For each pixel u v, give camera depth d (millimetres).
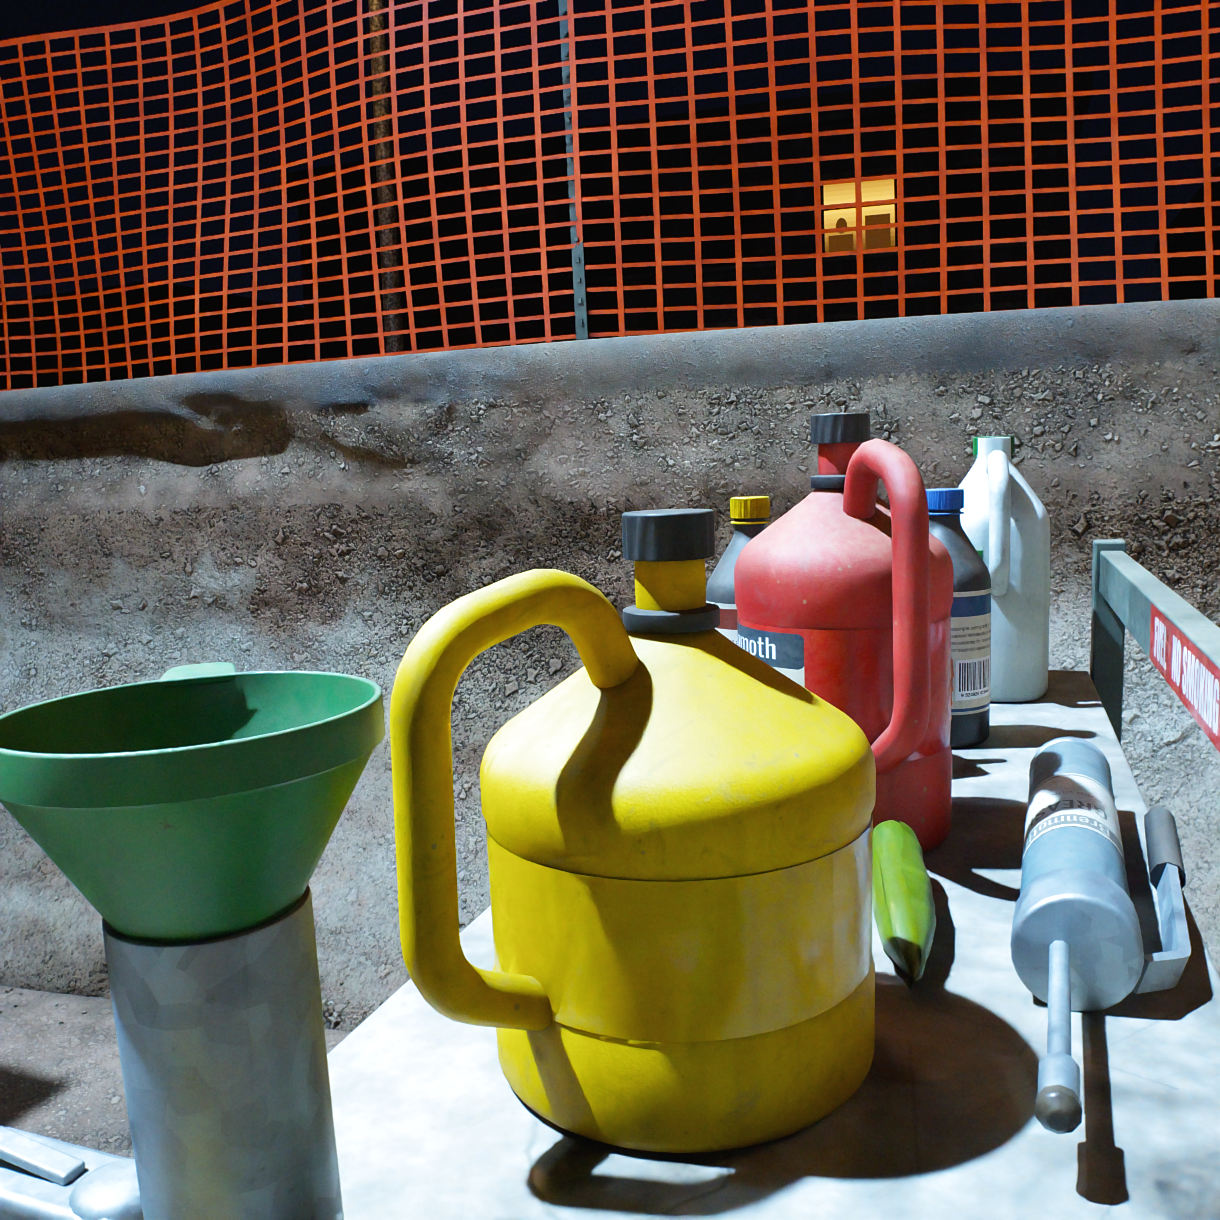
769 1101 423
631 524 463
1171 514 1889
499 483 2302
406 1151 435
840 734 452
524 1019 428
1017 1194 392
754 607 733
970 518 1141
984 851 738
